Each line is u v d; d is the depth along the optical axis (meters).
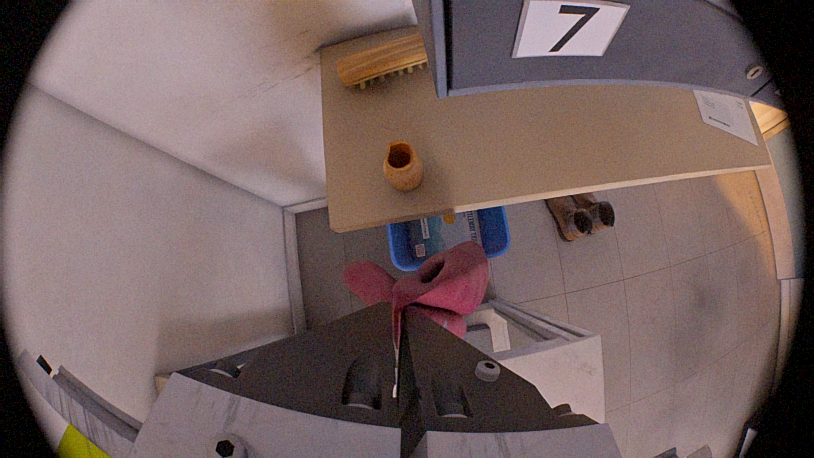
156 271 0.548
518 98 0.359
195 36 0.320
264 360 0.056
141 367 0.440
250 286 0.924
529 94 0.358
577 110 0.344
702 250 0.987
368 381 0.061
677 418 0.883
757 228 0.896
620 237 1.084
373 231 1.258
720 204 0.985
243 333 0.834
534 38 0.108
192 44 0.333
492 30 0.105
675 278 1.006
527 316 0.590
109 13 0.190
